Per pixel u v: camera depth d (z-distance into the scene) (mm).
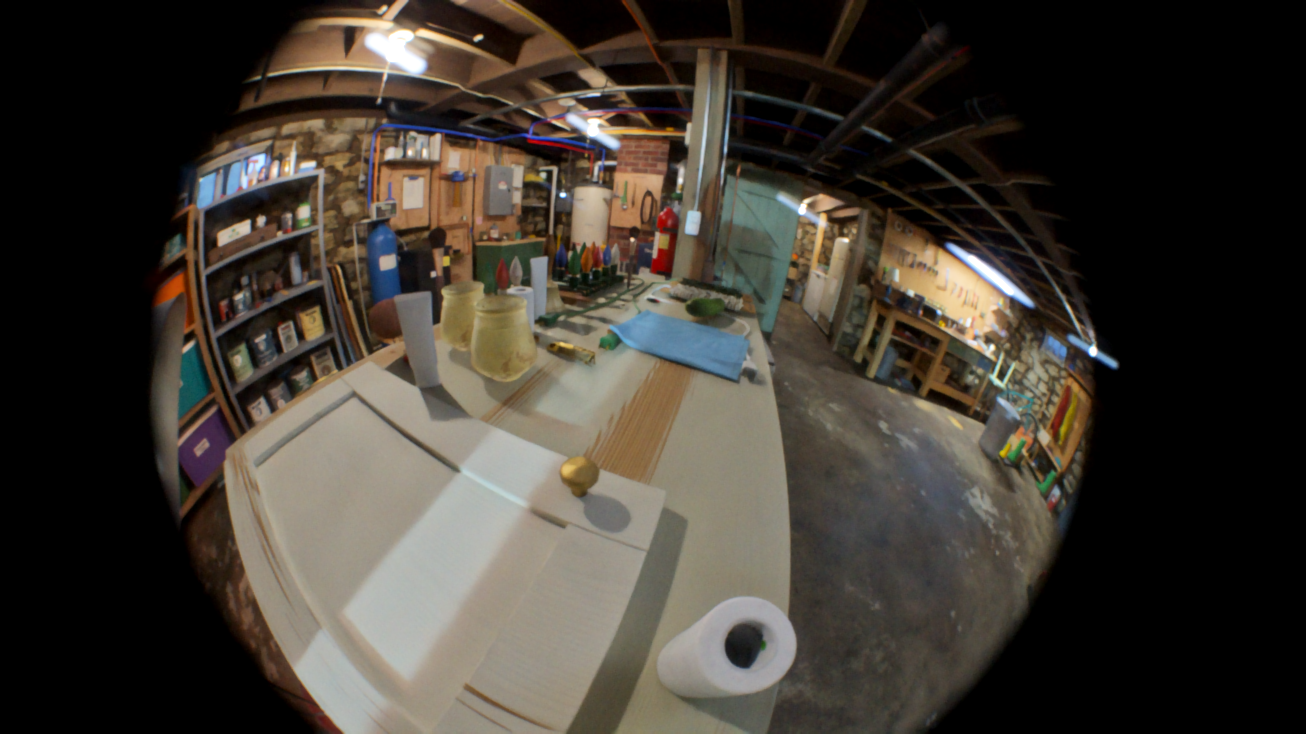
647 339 499
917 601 516
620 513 185
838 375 2547
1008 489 763
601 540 165
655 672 101
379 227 1461
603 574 144
